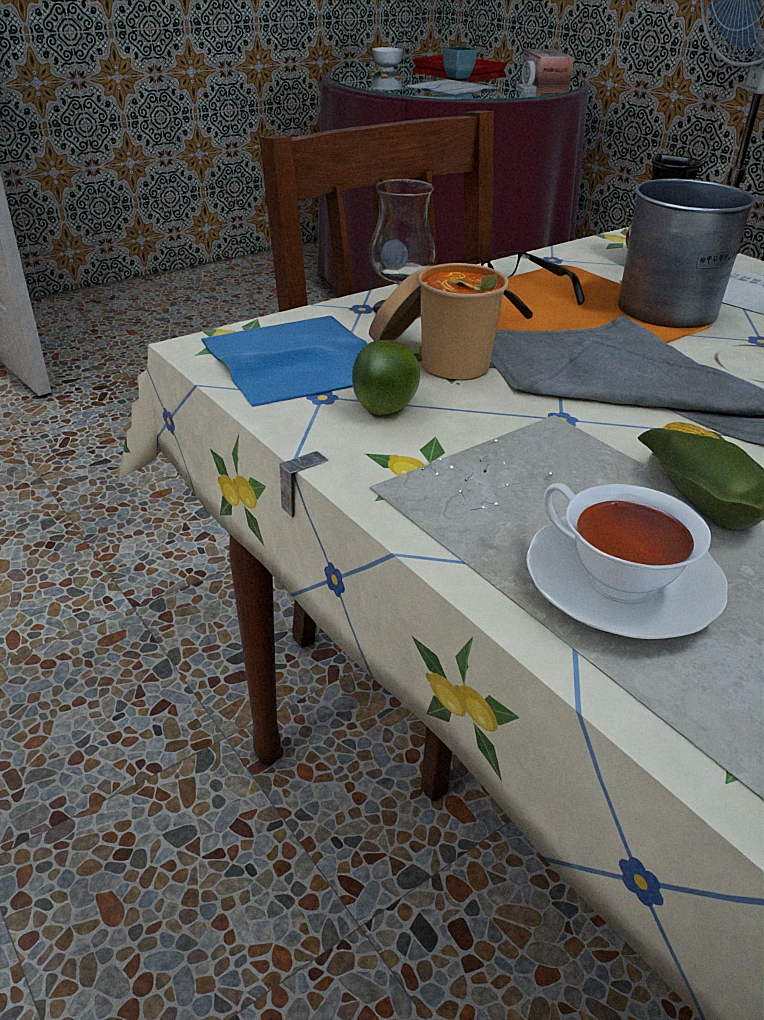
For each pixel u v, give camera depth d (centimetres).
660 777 49.7
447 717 67.6
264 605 118.0
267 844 127.7
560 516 71.2
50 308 299.5
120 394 246.7
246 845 127.5
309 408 86.3
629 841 52.5
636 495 63.8
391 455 79.1
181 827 129.8
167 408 98.5
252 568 113.0
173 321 292.1
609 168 309.2
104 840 127.7
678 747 51.5
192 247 335.3
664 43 275.6
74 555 184.3
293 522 79.8
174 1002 108.8
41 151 285.0
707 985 50.6
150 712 148.4
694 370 94.1
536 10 312.3
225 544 188.6
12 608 169.9
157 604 171.7
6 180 283.0
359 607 73.6
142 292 314.0
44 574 178.8
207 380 91.1
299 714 148.7
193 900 120.2
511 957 114.4
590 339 100.7
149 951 114.1
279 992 110.1
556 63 274.4
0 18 259.5
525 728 58.5
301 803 133.7
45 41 269.8
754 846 46.1
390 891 121.9
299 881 122.9
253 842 127.9
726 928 47.8
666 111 283.1
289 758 140.9
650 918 53.0
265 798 134.4
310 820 131.2
